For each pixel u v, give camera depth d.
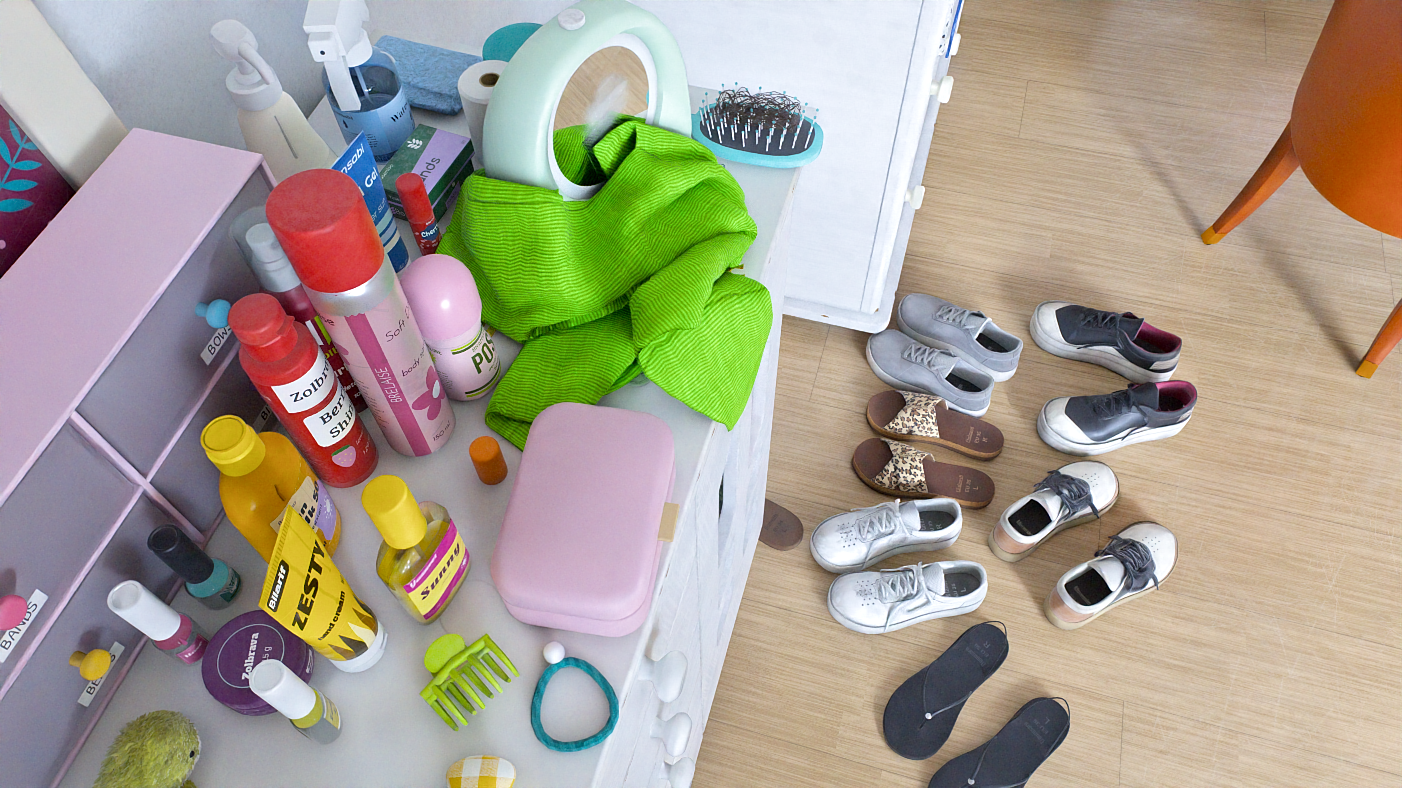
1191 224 1.934
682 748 0.748
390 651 0.554
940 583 1.437
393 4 0.922
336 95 0.690
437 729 0.530
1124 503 1.603
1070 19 2.289
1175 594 1.516
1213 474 1.630
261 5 0.748
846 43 1.293
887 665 1.462
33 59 0.533
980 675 1.436
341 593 0.505
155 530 0.519
